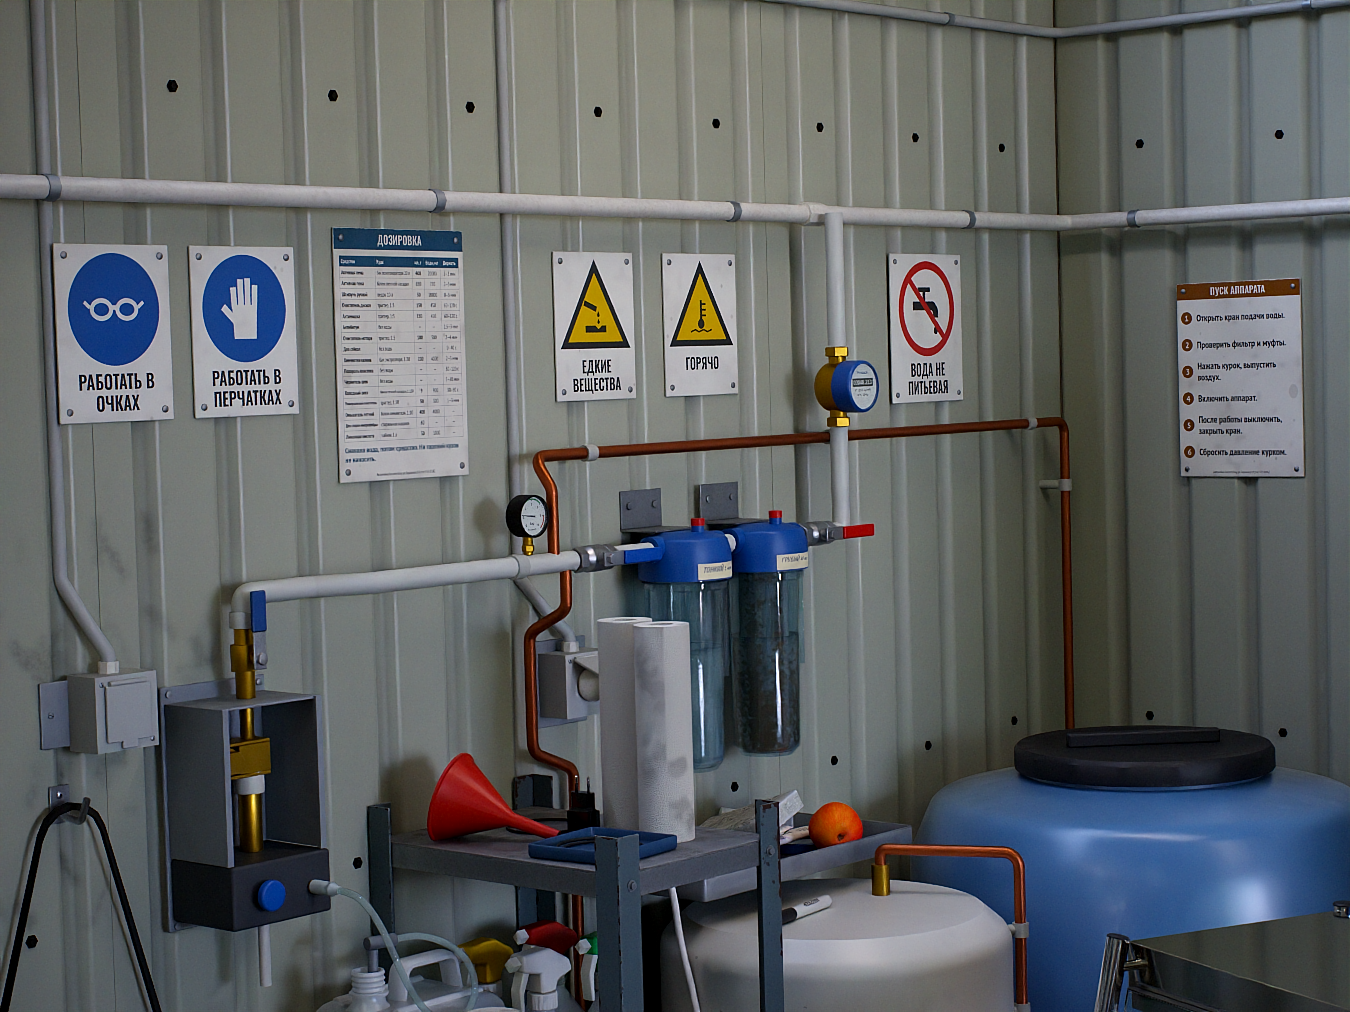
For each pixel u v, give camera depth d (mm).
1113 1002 2972
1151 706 4208
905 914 3369
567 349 3403
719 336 3630
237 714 3004
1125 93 4172
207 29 2977
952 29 4037
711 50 3614
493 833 3176
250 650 2947
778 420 3734
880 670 3926
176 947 2951
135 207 2903
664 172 3545
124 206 2895
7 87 2765
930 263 3997
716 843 3071
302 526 3094
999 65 4134
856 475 3878
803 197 3771
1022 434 4220
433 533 3236
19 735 2790
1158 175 4142
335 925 3126
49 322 2815
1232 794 3641
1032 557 4234
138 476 2915
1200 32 4080
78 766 2851
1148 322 4170
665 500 3557
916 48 3969
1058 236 4267
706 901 3305
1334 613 3993
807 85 3773
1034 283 4217
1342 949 2926
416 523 3214
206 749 2882
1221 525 4108
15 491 2781
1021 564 4202
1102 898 3511
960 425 3981
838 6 3791
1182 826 3532
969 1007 3264
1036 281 4221
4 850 2778
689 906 3455
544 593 3384
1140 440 4192
